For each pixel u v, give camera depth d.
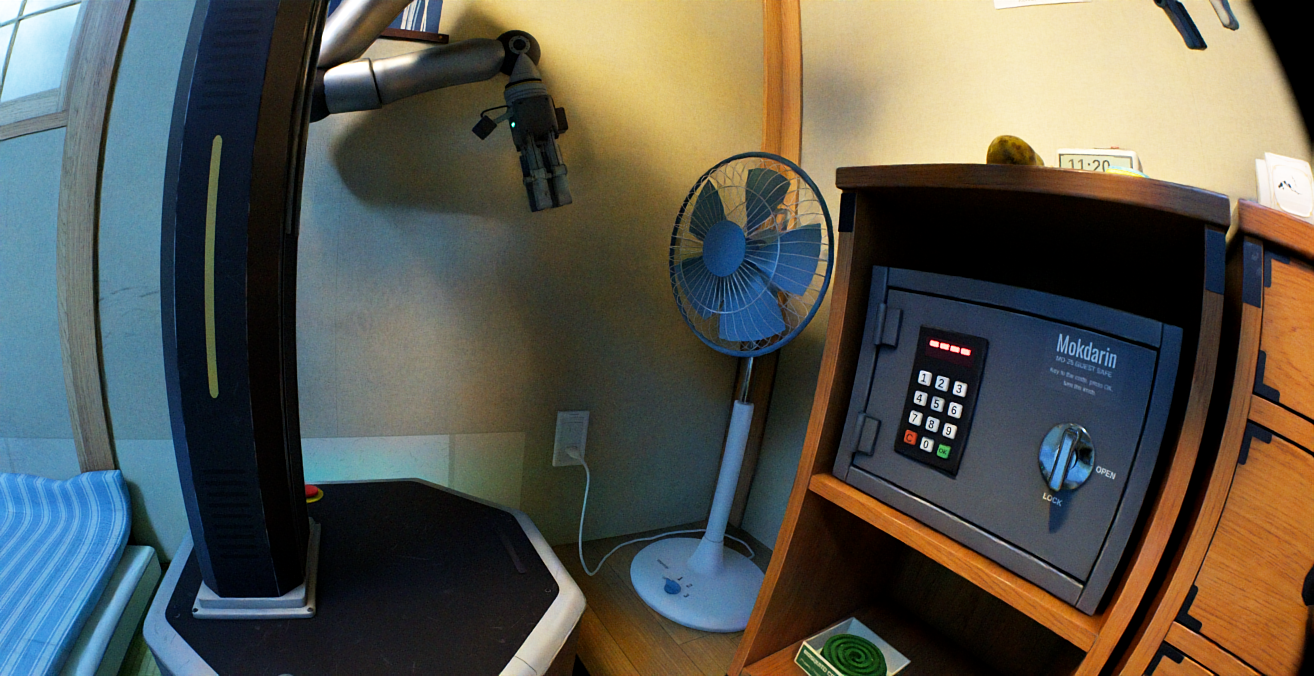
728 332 0.749
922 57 0.587
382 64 0.546
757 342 0.783
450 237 0.795
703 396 1.087
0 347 0.513
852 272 0.448
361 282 0.762
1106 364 0.204
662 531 1.138
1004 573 0.282
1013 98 0.441
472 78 0.596
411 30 0.659
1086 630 0.182
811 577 0.580
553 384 0.940
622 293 0.940
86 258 0.554
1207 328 0.098
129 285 0.609
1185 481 0.116
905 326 0.408
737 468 0.836
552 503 1.015
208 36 0.255
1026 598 0.247
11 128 0.414
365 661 0.367
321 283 0.738
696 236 0.824
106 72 0.472
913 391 0.396
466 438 0.905
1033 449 0.274
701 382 1.074
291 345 0.437
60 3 0.393
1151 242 0.172
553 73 0.770
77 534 0.591
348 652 0.373
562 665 0.468
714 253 0.713
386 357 0.811
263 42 0.275
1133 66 0.197
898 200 0.417
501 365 0.891
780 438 1.052
